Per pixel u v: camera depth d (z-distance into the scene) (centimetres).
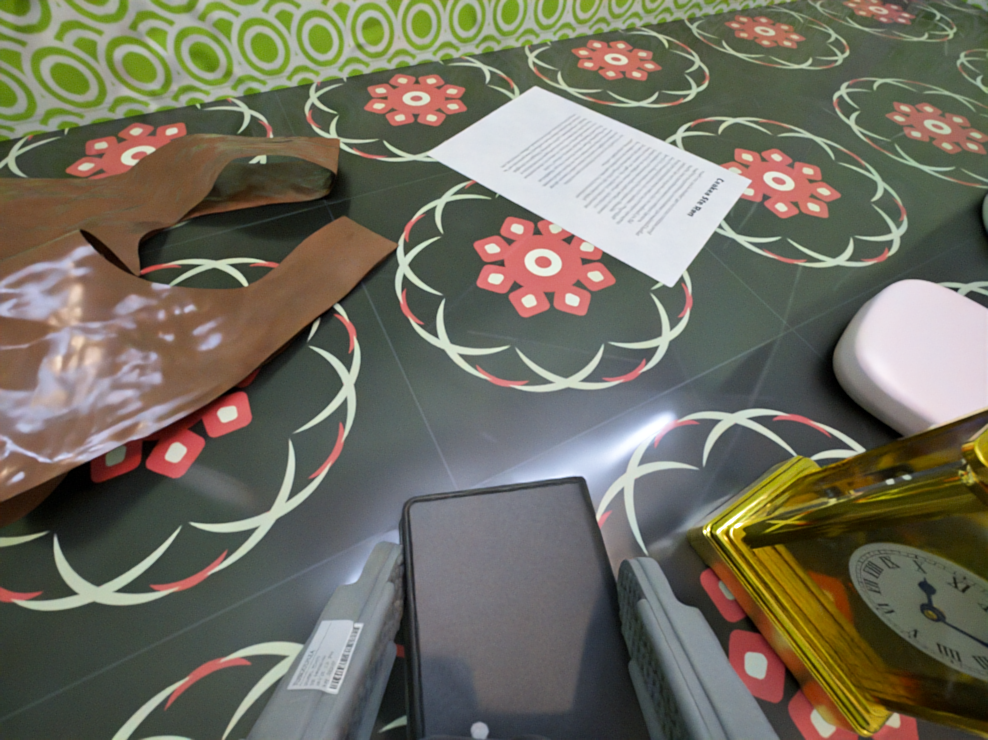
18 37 25.1
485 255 24.8
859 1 52.0
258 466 17.6
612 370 21.0
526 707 11.9
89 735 12.9
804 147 33.0
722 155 31.8
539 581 13.8
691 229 26.9
